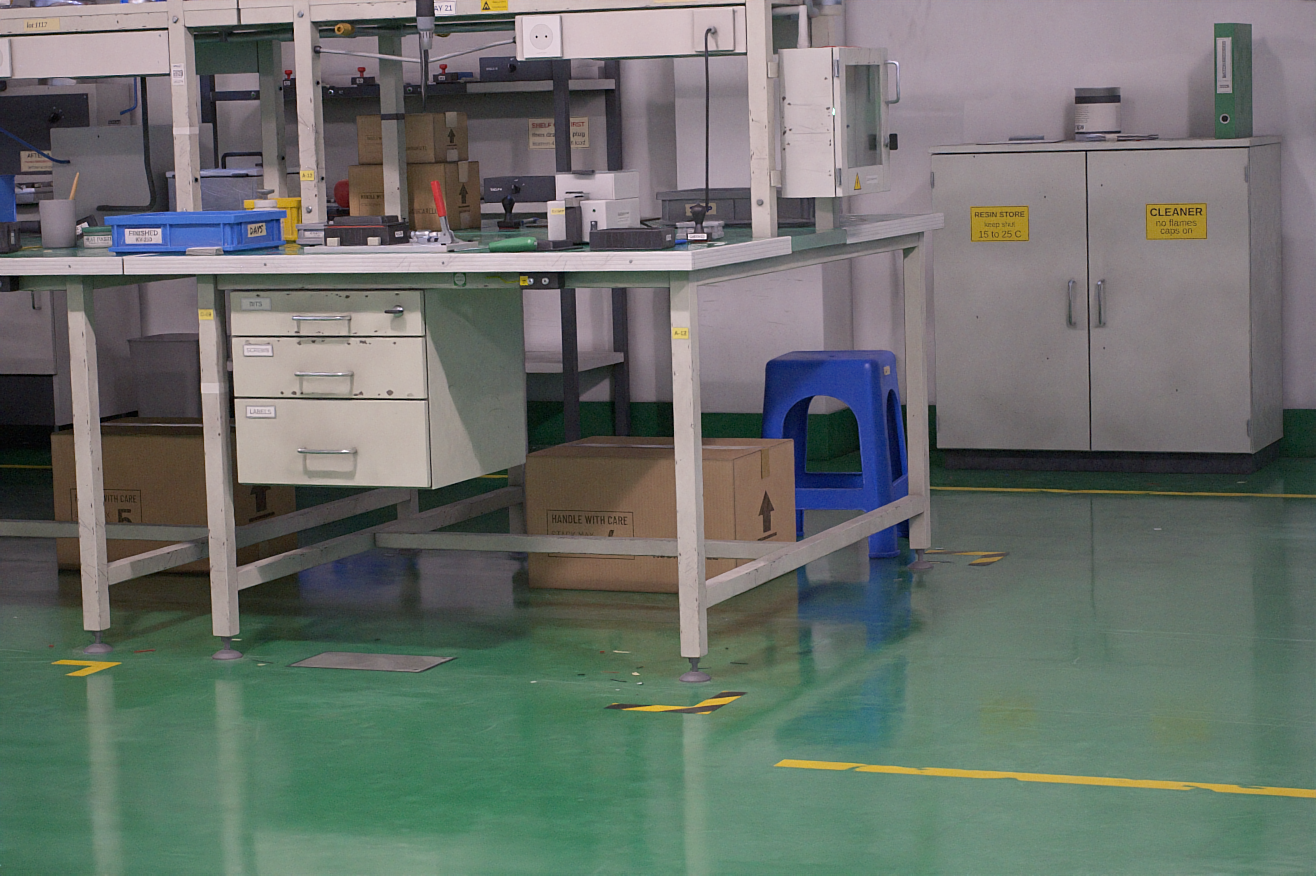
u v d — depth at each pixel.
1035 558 7.057
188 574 7.206
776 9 6.037
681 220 6.623
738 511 6.656
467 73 9.479
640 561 6.735
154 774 5.035
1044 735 5.128
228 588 6.053
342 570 7.196
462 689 5.686
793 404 7.177
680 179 9.140
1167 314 8.431
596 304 9.585
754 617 6.374
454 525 7.907
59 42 6.560
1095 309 8.507
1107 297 8.490
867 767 4.921
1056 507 7.902
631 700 5.534
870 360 7.142
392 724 5.384
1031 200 8.542
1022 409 8.619
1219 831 4.435
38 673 5.982
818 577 6.876
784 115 6.011
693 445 5.637
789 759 5.002
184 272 5.944
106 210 7.168
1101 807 4.604
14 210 6.995
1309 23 8.650
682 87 9.105
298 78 6.349
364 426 5.895
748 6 5.956
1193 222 8.375
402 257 5.760
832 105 5.971
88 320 6.121
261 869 4.383
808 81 5.984
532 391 9.703
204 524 7.194
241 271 5.895
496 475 8.936
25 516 8.345
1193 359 8.417
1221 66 8.395
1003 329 8.614
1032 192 8.538
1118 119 8.743
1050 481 8.426
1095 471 8.611
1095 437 8.547
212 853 4.486
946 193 8.633
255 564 6.181
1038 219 8.540
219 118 10.025
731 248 5.718
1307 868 4.212
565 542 6.443
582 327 9.612
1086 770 4.856
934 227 6.873
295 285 5.926
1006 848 4.373
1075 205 8.495
